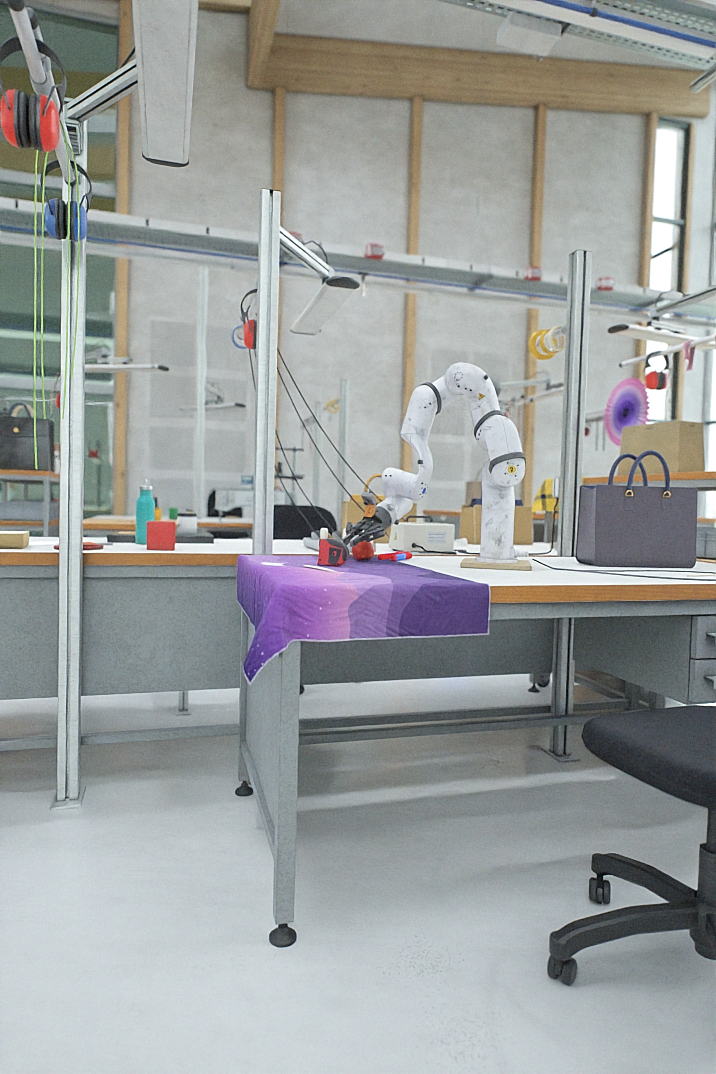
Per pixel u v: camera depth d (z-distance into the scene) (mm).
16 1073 1076
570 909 1559
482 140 8626
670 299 7158
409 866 1725
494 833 1913
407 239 8408
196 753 2453
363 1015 1218
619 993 1292
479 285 6781
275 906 1402
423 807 2065
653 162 9245
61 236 1822
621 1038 1181
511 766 2413
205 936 1426
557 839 1888
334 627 1381
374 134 8226
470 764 2421
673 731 1347
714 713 1466
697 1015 1240
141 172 7503
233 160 7774
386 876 1676
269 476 2151
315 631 1378
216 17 7648
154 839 1826
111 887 1596
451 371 1902
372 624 1408
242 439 7954
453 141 8517
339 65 7951
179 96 1578
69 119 1880
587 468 9291
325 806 2053
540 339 2625
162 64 1463
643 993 1293
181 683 2200
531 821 1992
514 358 8899
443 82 8322
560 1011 1241
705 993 1298
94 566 2092
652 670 1815
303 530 3726
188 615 2196
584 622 2113
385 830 1912
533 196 8839
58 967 1320
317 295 2540
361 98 8160
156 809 2002
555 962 1308
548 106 8817
